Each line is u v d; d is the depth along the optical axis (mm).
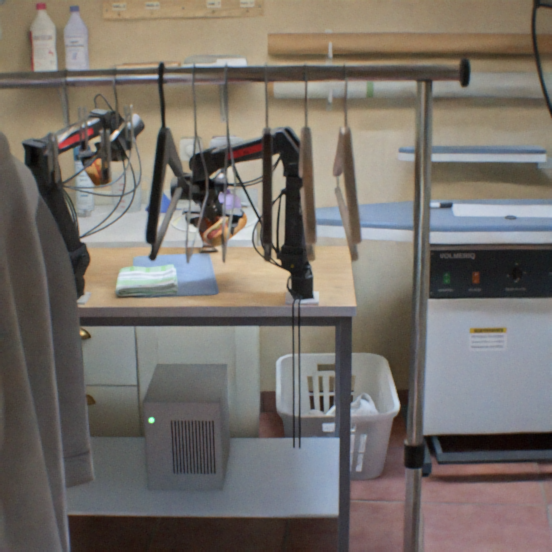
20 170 1695
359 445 3856
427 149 1548
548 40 3852
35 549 1613
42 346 1741
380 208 3822
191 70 1520
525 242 3587
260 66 1522
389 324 4281
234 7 3912
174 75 1520
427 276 1608
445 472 3852
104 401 3813
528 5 3903
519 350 3800
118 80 1523
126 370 3777
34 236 1701
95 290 3057
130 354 3759
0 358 1502
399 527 3489
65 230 2882
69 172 4114
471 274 3737
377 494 3709
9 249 1656
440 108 4024
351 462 3847
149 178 4118
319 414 3699
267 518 3566
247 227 3755
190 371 3422
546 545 3347
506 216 3676
